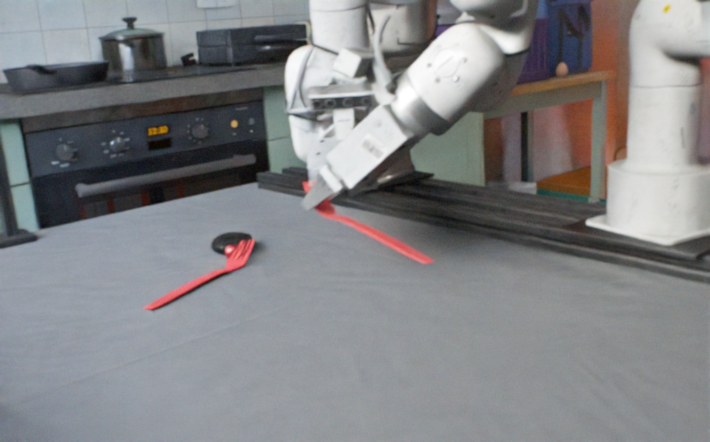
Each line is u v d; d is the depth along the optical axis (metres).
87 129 1.677
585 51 3.116
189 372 0.724
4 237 1.220
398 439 0.585
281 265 1.023
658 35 0.863
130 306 0.909
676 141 0.892
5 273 1.072
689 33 0.822
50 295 0.967
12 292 0.989
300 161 2.052
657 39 0.867
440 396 0.646
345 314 0.839
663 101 0.883
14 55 2.097
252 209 1.343
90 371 0.741
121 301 0.928
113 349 0.788
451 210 1.124
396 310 0.840
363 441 0.586
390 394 0.655
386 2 1.097
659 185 0.889
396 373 0.693
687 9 0.821
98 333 0.833
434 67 0.782
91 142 1.688
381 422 0.611
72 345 0.806
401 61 2.164
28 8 2.100
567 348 0.719
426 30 1.215
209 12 2.440
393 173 1.335
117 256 1.116
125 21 2.068
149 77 1.819
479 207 1.160
